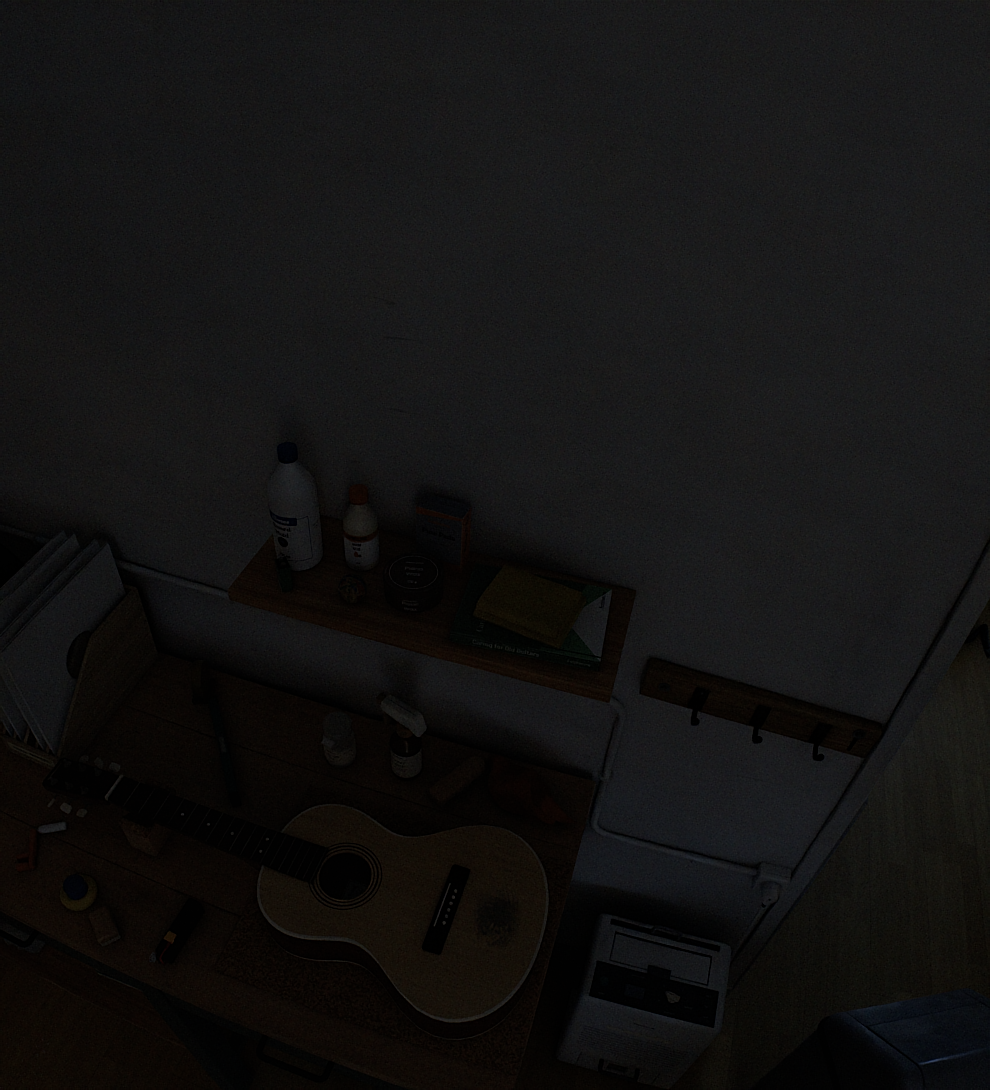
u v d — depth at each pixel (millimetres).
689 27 743
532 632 1090
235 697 1593
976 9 646
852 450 976
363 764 1493
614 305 957
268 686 1667
